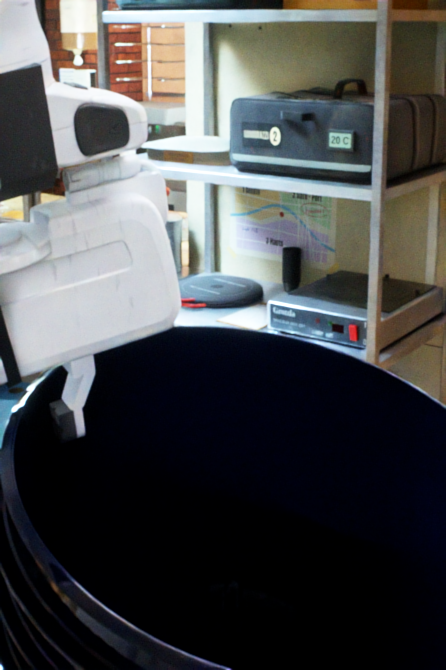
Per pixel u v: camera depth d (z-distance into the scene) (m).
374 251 2.396
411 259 2.954
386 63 2.278
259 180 2.555
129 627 0.407
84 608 0.414
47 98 0.468
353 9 2.298
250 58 3.144
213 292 3.028
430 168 2.708
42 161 0.468
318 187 2.454
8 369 0.515
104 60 2.785
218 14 2.523
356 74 2.934
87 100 0.483
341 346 2.619
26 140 0.462
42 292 0.518
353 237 3.057
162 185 0.547
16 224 0.536
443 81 2.750
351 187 2.402
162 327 0.556
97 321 0.535
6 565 0.460
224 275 3.229
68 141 0.482
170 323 0.558
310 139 2.468
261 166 2.579
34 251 0.496
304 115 2.434
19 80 0.452
